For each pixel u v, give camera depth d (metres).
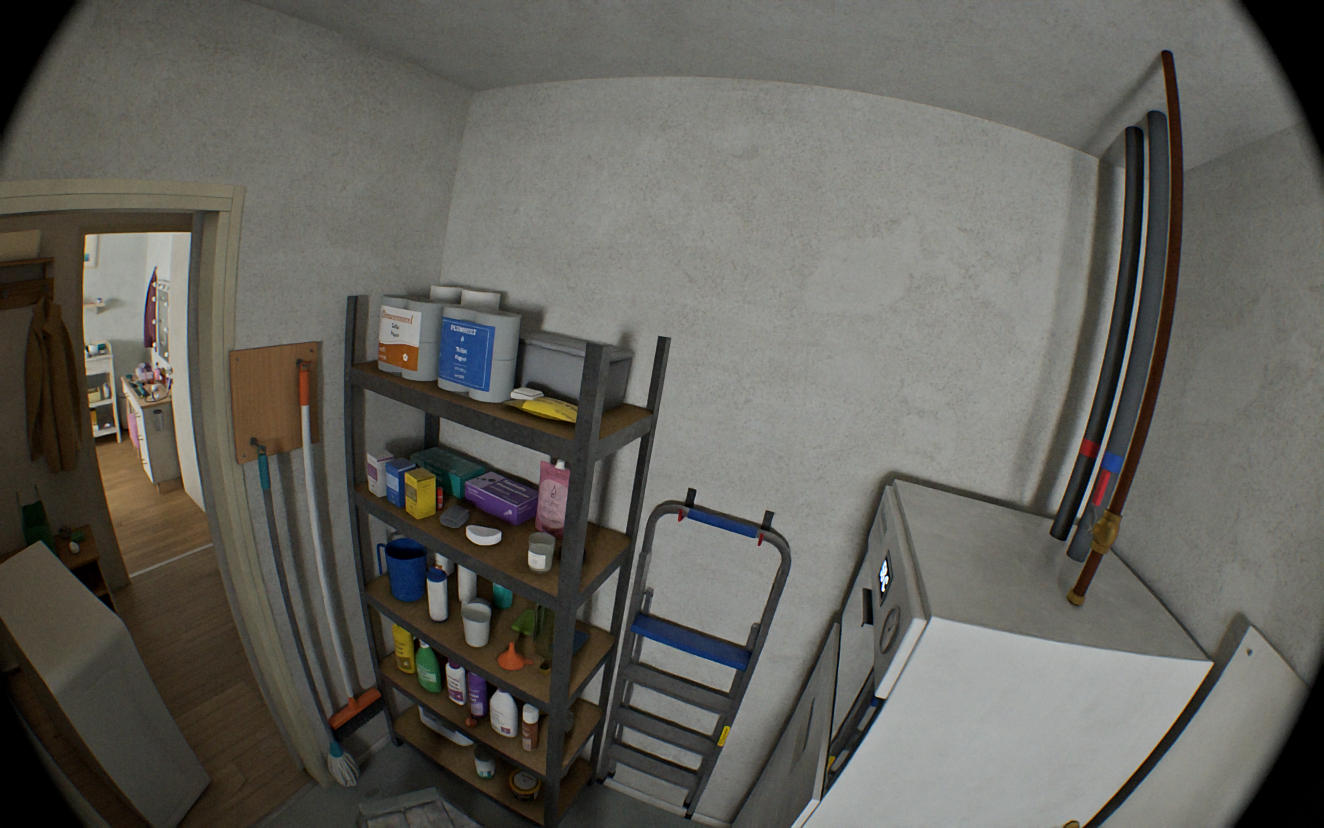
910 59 0.721
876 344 1.045
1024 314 0.900
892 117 0.926
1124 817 0.339
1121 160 0.690
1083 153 0.758
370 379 1.130
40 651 0.431
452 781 1.472
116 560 1.527
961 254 0.934
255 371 0.908
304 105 0.818
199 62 0.522
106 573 1.449
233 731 1.233
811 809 0.596
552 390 1.168
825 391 1.106
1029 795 0.455
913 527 0.745
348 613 1.337
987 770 0.480
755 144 1.056
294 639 1.054
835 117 0.975
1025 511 0.963
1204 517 0.469
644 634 1.293
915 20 0.586
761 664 1.288
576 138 1.214
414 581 1.348
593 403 0.896
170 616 1.594
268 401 0.960
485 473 1.523
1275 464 0.309
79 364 1.251
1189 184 0.545
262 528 1.001
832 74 0.892
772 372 1.144
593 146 1.201
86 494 1.345
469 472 1.386
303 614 1.153
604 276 1.256
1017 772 0.461
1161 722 0.358
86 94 0.312
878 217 0.990
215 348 0.800
